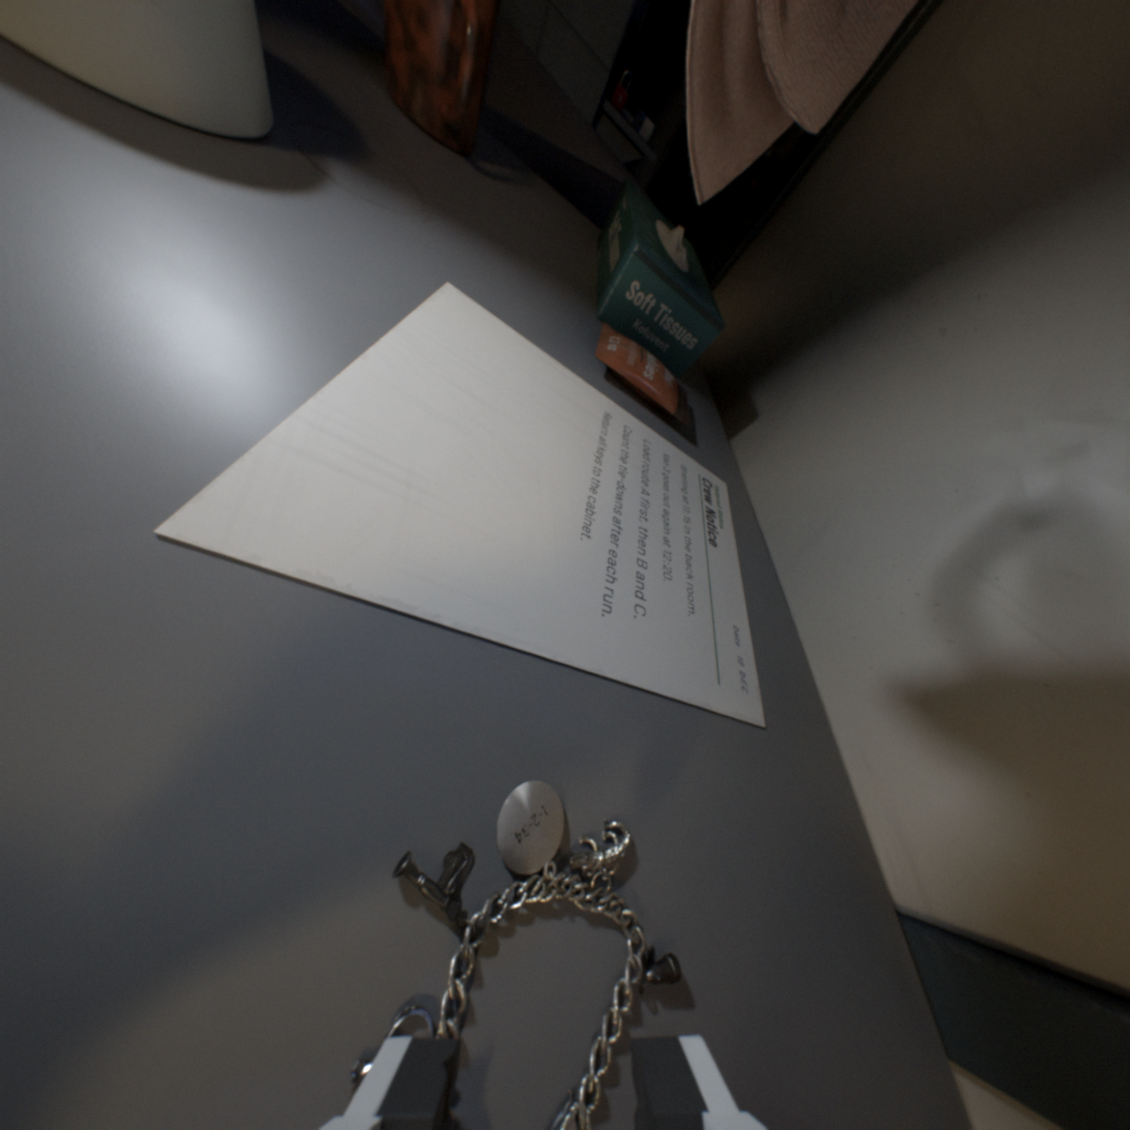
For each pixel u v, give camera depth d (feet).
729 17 0.269
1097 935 0.524
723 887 0.421
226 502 0.311
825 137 1.289
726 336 1.587
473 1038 0.255
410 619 0.358
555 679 0.419
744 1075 0.343
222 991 0.207
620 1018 0.299
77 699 0.224
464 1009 0.258
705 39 0.275
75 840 0.203
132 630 0.250
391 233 0.630
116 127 0.419
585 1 2.631
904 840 0.727
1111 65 0.706
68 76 0.414
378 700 0.313
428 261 0.655
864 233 1.101
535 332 0.761
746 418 1.371
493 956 0.280
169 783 0.230
